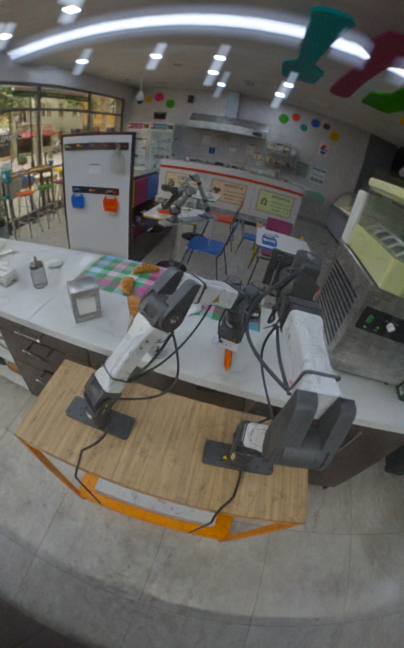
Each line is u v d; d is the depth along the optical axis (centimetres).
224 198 486.9
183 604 80.8
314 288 45.5
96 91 418.1
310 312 43.3
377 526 108.0
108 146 206.8
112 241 278.5
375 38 75.5
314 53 153.2
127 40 197.5
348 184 552.6
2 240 147.6
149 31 172.5
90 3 111.1
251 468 60.1
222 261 355.3
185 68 335.4
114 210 247.1
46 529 100.5
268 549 105.3
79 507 114.6
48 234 379.2
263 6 107.8
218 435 68.1
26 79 248.4
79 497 115.4
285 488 56.7
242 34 159.8
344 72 176.9
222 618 74.8
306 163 557.0
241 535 82.4
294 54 178.5
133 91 539.6
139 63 313.1
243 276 329.3
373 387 84.6
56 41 189.6
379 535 102.8
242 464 58.1
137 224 316.8
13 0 70.6
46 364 117.6
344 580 84.4
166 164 470.7
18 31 132.3
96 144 207.4
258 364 88.6
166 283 55.4
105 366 58.7
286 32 147.2
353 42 117.1
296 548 104.6
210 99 518.1
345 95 236.6
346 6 67.9
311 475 117.9
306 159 553.1
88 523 108.7
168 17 153.5
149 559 98.7
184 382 115.0
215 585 89.7
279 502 53.8
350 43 121.5
